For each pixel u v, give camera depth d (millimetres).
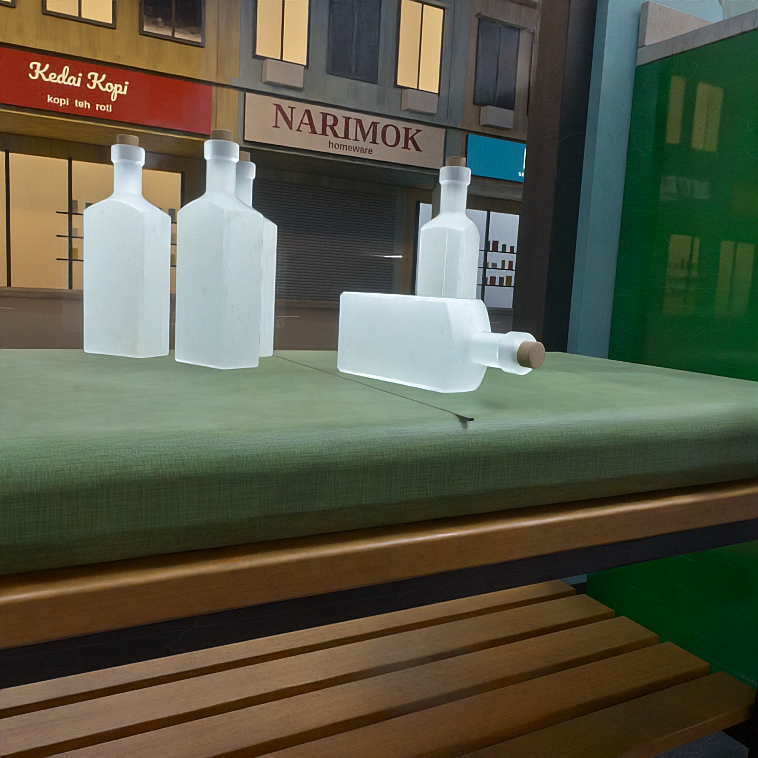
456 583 422
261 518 339
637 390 564
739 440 506
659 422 470
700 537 528
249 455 334
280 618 370
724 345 860
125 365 549
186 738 558
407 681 656
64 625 296
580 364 762
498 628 770
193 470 321
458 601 832
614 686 667
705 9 1031
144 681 636
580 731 594
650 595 964
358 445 362
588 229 982
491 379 585
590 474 439
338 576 356
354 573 360
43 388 422
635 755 578
